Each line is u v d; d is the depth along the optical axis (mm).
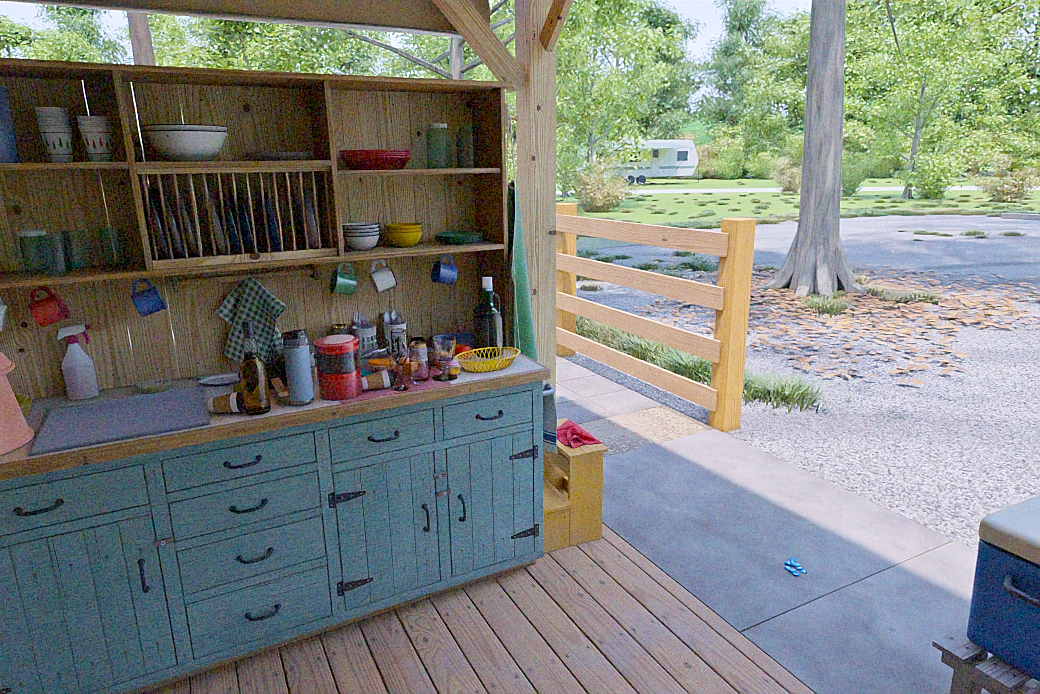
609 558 2915
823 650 2358
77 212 2269
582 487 2954
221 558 2182
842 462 3792
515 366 2603
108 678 2107
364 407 2256
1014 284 8770
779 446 4013
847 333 6548
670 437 4179
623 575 2794
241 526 2188
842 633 2440
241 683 2258
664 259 11615
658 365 5432
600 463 2962
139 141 2303
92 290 2340
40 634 1989
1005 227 15298
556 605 2614
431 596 2673
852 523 3162
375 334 2746
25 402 2260
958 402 4679
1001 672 1893
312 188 2382
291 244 2606
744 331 4109
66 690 2059
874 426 4286
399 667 2311
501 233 2728
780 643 2393
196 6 2498
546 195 3140
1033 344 6040
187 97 2338
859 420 4386
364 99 2608
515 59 2944
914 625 2478
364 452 2326
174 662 2191
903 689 2186
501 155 2632
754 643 2397
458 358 2589
